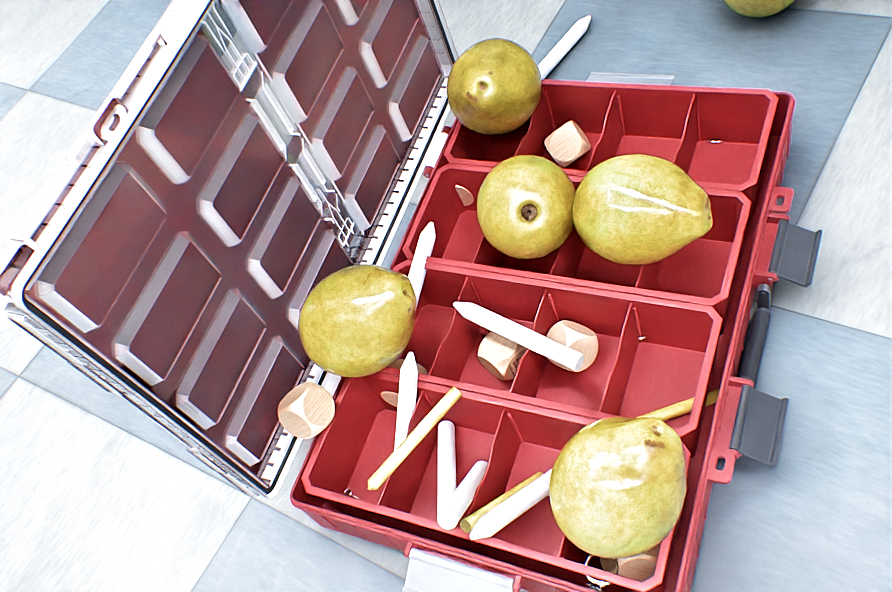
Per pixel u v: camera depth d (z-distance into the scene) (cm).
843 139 73.9
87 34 114.9
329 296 61.2
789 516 59.5
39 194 100.5
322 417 63.3
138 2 115.6
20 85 112.9
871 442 60.6
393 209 75.0
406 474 64.2
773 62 80.3
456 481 66.1
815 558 57.8
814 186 72.3
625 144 78.8
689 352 66.6
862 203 70.3
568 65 87.6
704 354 66.1
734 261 63.1
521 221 64.1
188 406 57.0
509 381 69.4
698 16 86.0
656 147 77.7
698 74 82.1
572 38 87.9
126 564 72.1
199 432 56.2
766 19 83.2
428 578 59.6
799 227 66.0
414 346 73.5
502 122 72.2
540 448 65.7
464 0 97.5
